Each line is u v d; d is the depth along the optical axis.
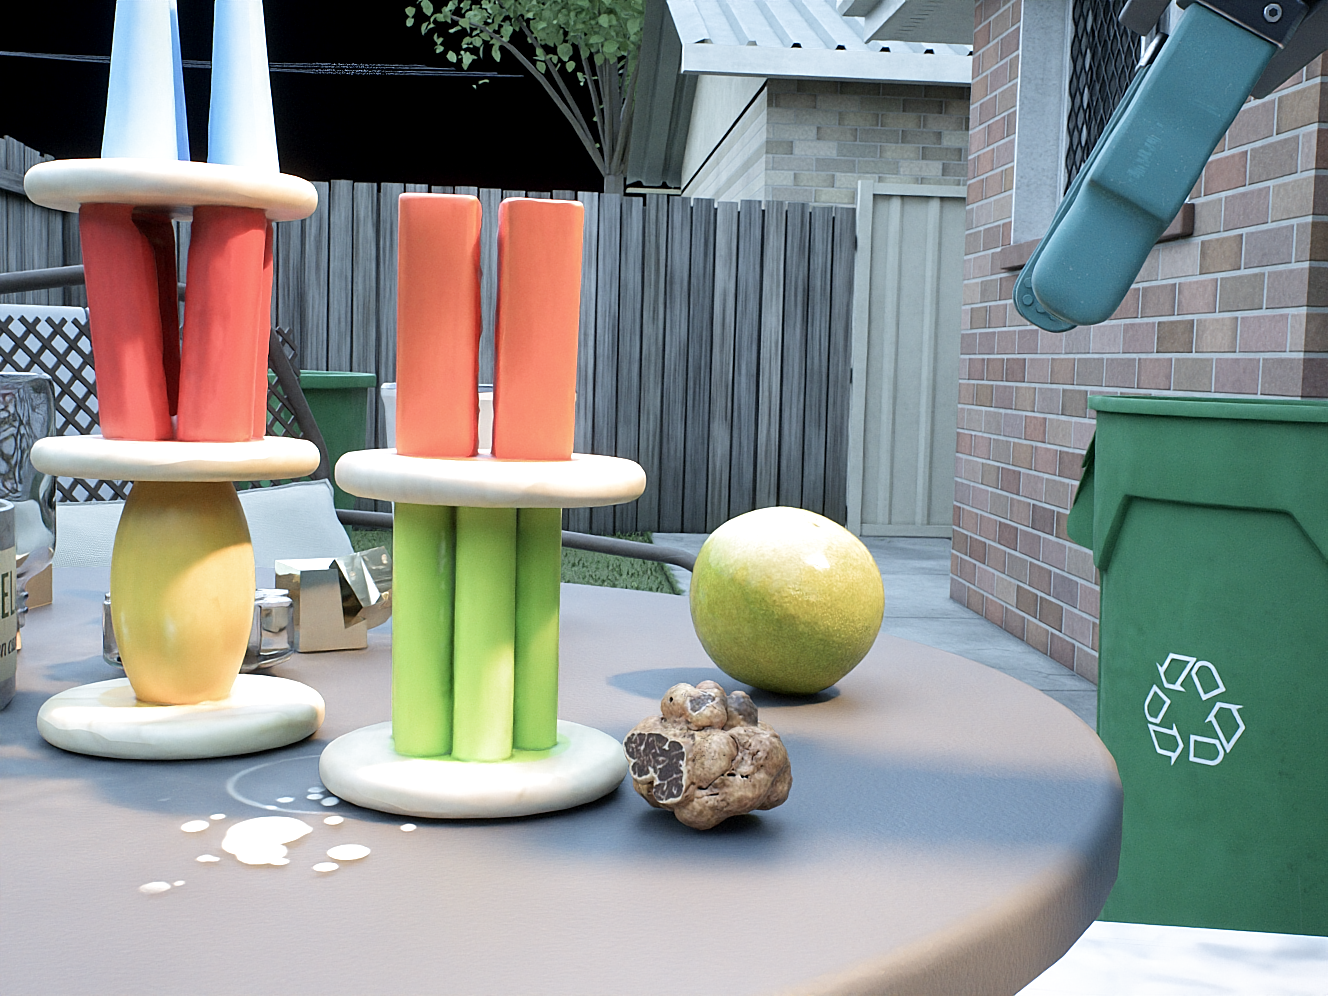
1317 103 3.132
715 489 7.933
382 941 0.321
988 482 5.435
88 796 0.418
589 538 1.420
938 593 6.055
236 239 0.454
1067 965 0.673
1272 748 2.027
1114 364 4.237
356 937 0.323
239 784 0.433
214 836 0.387
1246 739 2.043
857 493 7.982
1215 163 3.612
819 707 0.552
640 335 7.854
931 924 0.340
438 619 0.419
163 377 0.464
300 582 0.618
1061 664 4.623
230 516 0.474
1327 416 1.939
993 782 0.458
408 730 0.420
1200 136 0.370
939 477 8.052
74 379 1.329
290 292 7.678
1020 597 5.039
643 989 0.300
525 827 0.401
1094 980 0.657
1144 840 2.167
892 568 6.768
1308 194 3.162
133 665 0.471
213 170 0.441
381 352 7.741
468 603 0.414
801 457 7.956
